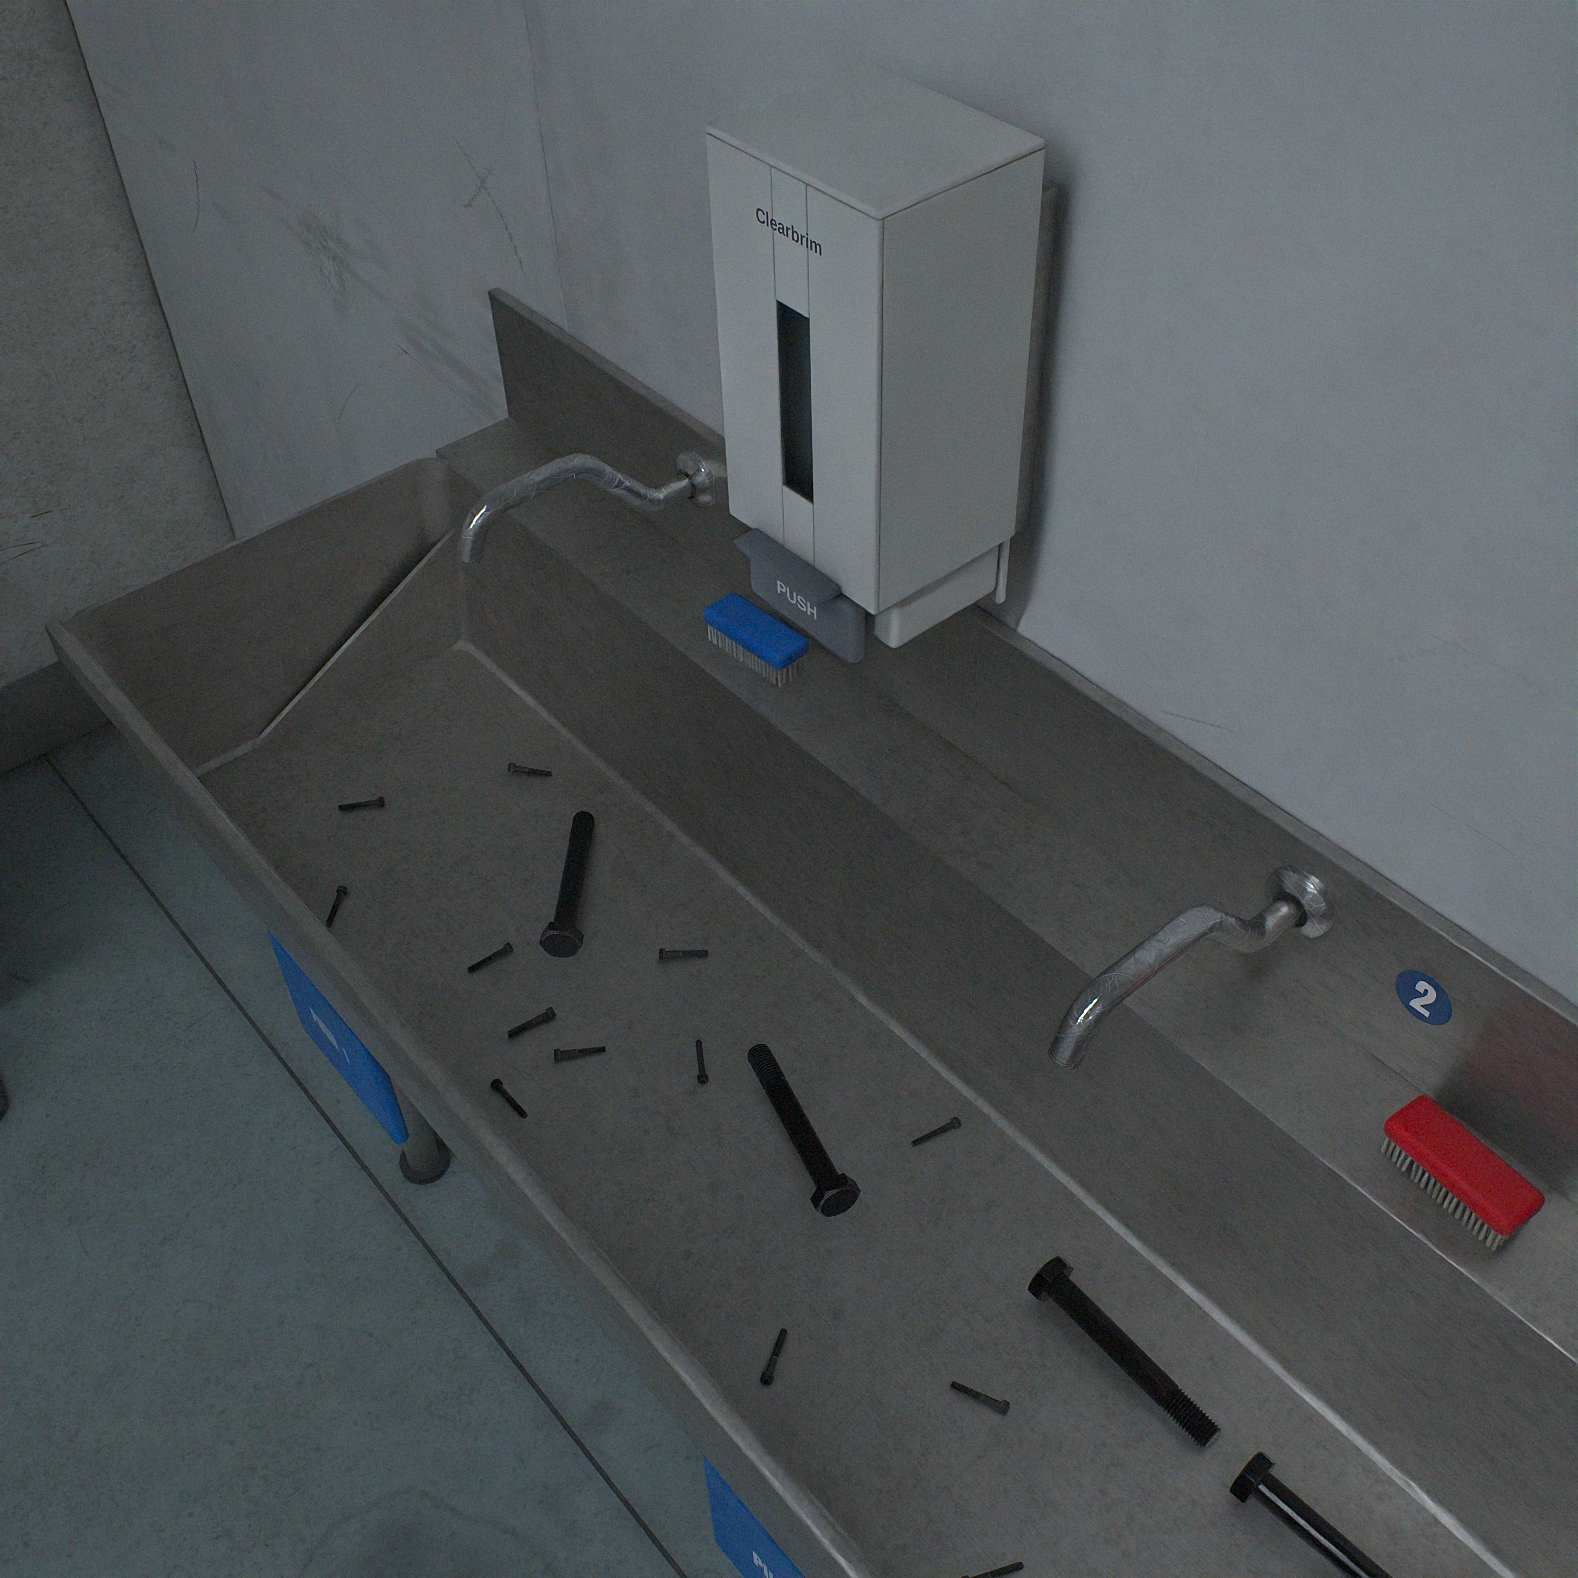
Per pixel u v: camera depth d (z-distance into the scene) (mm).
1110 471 1022
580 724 1561
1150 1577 1040
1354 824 1004
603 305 1399
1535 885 918
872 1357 1145
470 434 1592
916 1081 1300
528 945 1406
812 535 1014
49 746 2596
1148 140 881
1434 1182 1000
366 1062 1383
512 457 1563
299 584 1542
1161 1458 1091
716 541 1411
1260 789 1053
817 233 871
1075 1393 1123
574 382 1472
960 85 966
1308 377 873
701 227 1235
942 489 980
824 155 871
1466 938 967
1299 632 964
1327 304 843
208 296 2167
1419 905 985
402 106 1507
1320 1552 1033
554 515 1498
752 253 924
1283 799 1041
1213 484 961
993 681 1197
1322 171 809
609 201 1315
